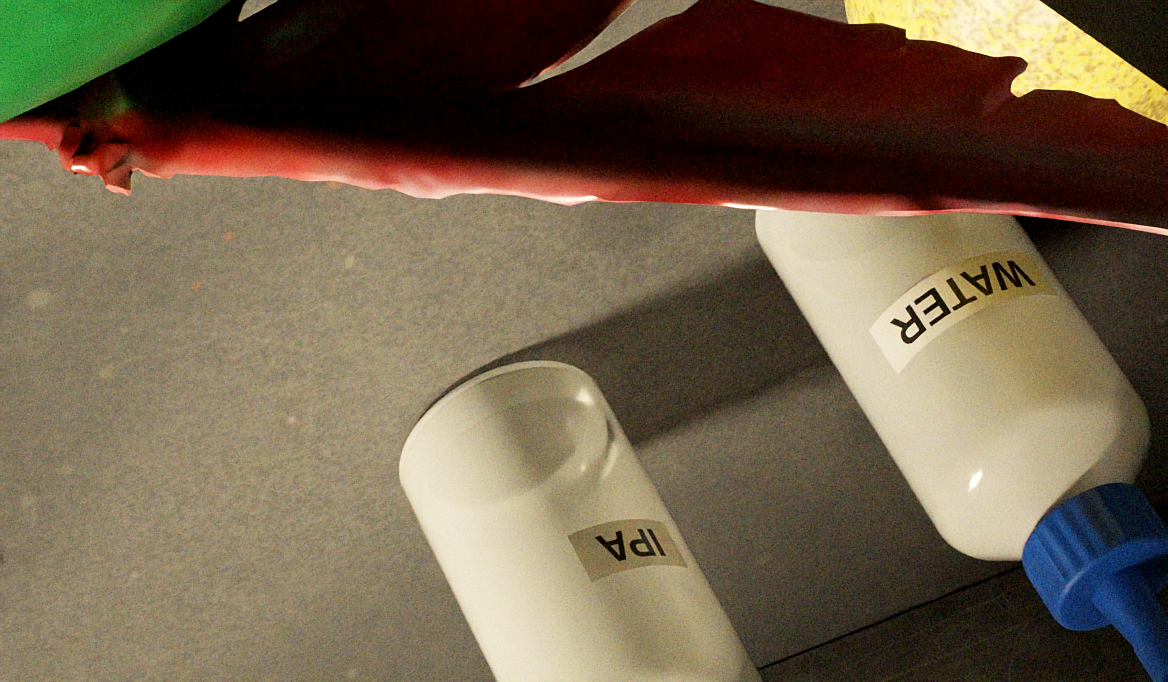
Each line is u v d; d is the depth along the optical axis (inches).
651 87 13.46
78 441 22.19
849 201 12.48
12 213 20.19
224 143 13.68
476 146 13.12
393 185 13.19
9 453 21.97
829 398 25.82
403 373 23.19
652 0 21.28
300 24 14.22
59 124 14.21
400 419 23.59
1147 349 27.39
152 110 13.95
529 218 22.47
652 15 21.39
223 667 25.06
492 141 13.11
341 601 25.06
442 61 13.80
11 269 20.58
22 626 23.53
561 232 22.74
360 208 21.62
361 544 24.59
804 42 13.66
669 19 13.83
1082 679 28.42
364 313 22.48
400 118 13.35
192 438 22.72
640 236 23.16
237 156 13.62
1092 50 19.21
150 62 14.23
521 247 22.67
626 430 24.94
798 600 28.05
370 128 13.37
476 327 23.15
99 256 20.86
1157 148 12.92
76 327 21.29
